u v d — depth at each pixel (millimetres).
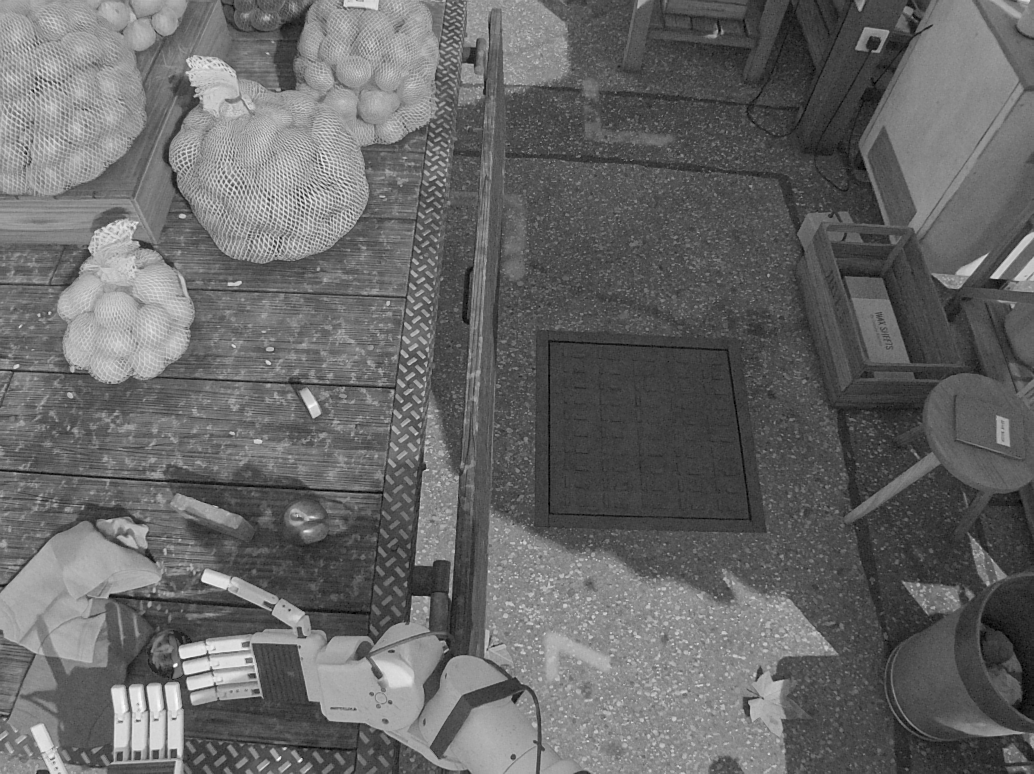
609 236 2374
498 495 1911
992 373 2046
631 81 2784
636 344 2171
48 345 1115
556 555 1839
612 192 2474
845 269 2317
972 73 1885
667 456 1997
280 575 959
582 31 2934
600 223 2400
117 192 1124
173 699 770
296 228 1142
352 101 1283
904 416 2096
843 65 2299
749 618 1781
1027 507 1836
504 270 2280
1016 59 1699
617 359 2141
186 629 914
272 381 1109
